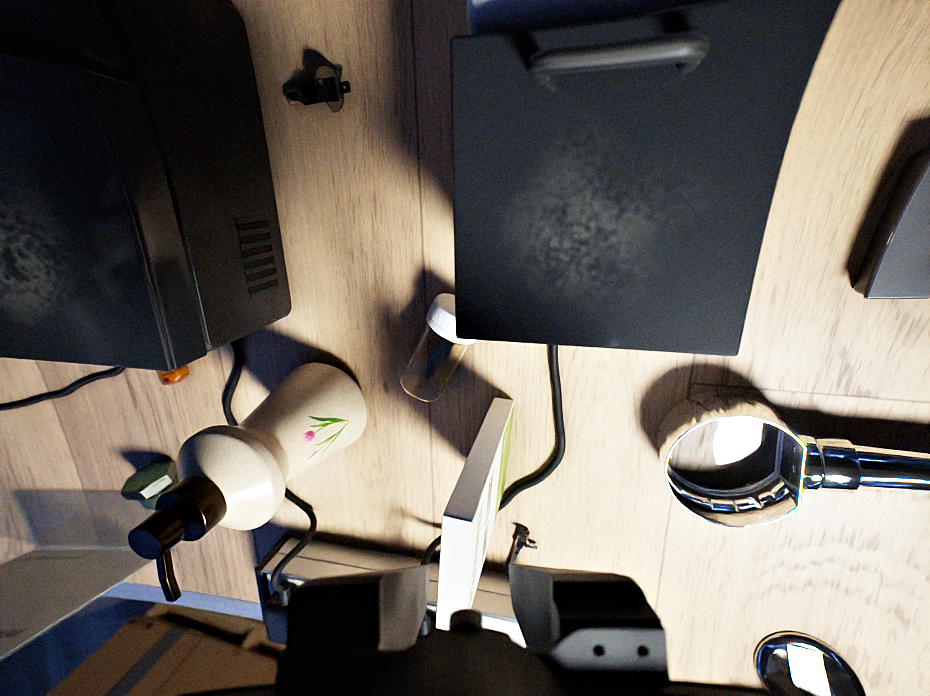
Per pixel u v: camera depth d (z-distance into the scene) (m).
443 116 0.315
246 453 0.288
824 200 0.284
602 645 0.145
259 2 0.320
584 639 0.145
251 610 0.532
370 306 0.374
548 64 0.163
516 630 0.392
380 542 0.455
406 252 0.352
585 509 0.390
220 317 0.311
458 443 0.398
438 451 0.405
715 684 0.153
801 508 0.347
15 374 0.487
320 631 0.160
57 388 0.483
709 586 0.386
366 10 0.306
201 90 0.288
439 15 0.297
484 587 0.417
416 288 0.360
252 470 0.288
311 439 0.339
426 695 0.113
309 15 0.315
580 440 0.370
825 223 0.287
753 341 0.317
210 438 0.291
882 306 0.295
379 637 0.160
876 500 0.334
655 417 0.349
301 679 0.152
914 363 0.302
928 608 0.352
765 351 0.317
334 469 0.439
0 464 0.534
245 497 0.288
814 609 0.371
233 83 0.311
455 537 0.251
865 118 0.270
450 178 0.327
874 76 0.265
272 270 0.356
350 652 0.154
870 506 0.336
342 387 0.374
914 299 0.291
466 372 0.373
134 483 0.462
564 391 0.359
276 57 0.328
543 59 0.164
